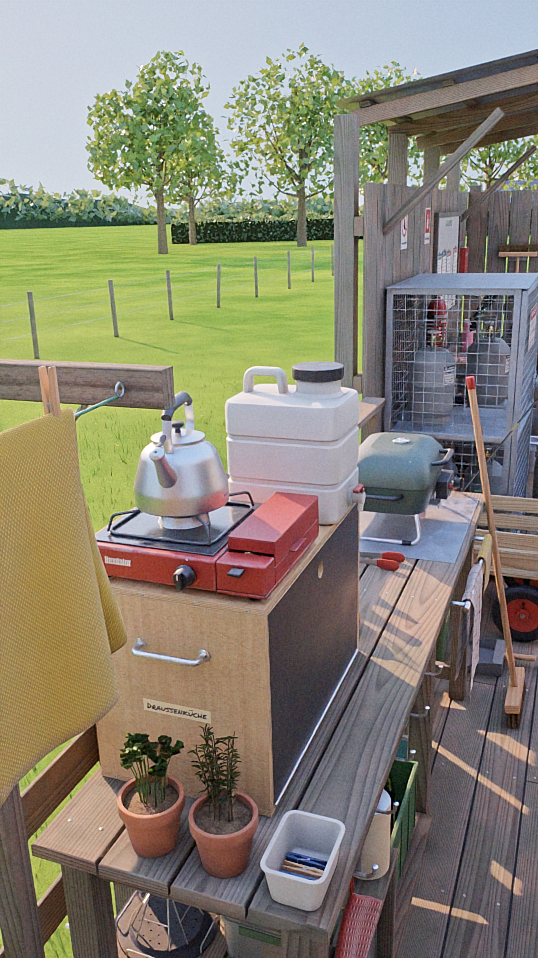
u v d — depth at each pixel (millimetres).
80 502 808
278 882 1192
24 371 928
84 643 808
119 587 1357
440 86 3576
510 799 2590
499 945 2078
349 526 1722
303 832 1303
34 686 758
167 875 1274
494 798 2596
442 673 3128
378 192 3593
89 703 818
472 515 2725
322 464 1550
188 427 1465
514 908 2186
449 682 3113
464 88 3427
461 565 2361
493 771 2721
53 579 766
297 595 1418
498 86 3379
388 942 1850
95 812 1414
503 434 3925
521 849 2386
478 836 2441
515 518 3848
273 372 1615
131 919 1611
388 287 3826
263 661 1293
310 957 1250
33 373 925
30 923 1262
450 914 2177
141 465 1379
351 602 1800
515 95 4275
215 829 1247
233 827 1250
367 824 1372
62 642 782
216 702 1354
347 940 1366
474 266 6304
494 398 4335
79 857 1316
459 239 5791
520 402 3959
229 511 1481
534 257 6131
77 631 798
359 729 1620
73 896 1411
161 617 1340
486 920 2153
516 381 3767
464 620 2458
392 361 3969
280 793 1427
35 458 729
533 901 2206
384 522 2687
